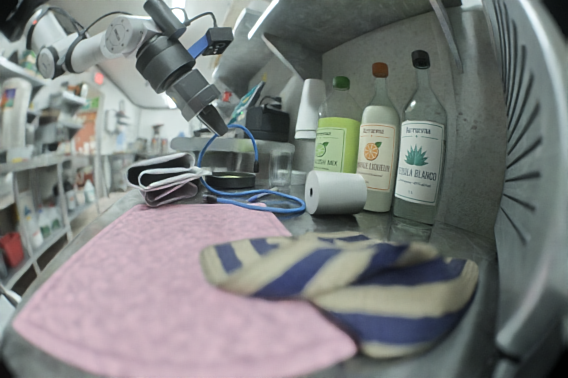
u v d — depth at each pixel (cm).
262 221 22.7
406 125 22.6
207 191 39.2
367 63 40.5
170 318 7.0
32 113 44.8
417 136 20.8
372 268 7.8
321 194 24.8
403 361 5.0
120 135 334.2
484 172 19.6
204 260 12.5
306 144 70.0
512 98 6.6
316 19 36.1
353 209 26.6
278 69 87.4
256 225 21.3
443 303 5.7
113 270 8.9
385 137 27.4
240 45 77.3
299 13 34.2
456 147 24.6
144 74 19.6
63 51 10.3
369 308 6.8
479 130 19.4
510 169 10.0
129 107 365.9
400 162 25.0
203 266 11.7
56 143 83.5
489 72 13.6
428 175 20.4
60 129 84.2
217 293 9.7
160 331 6.0
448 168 26.6
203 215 22.9
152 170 19.7
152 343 5.1
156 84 20.9
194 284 10.1
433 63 24.4
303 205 30.6
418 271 7.6
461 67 17.9
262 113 67.0
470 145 21.7
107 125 239.0
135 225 16.8
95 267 8.4
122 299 6.9
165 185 21.5
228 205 28.4
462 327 5.5
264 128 68.8
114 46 13.5
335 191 25.1
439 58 22.6
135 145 397.0
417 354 5.1
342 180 25.8
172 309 7.6
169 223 18.8
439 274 6.6
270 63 96.0
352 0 25.4
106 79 199.8
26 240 36.4
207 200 31.0
